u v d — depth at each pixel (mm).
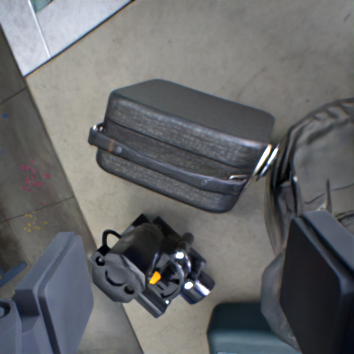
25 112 1353
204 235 352
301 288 93
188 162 213
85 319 118
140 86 248
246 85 282
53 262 97
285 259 106
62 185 1444
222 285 373
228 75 284
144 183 230
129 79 311
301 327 94
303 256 91
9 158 1482
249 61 275
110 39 303
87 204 387
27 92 1313
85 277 120
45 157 1412
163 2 279
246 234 336
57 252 101
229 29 272
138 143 219
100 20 300
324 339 80
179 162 215
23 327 84
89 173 367
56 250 102
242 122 231
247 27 268
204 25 276
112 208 377
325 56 260
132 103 210
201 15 274
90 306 125
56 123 355
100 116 335
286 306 107
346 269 73
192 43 283
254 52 272
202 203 221
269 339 312
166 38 288
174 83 292
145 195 355
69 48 319
